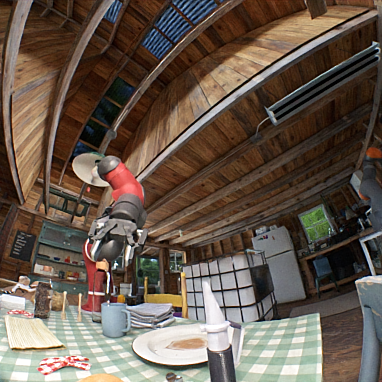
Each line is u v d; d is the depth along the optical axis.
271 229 3.301
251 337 0.235
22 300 0.281
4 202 1.560
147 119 2.882
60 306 0.392
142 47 2.189
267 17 1.065
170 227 3.673
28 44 0.747
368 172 0.801
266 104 1.227
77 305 0.577
